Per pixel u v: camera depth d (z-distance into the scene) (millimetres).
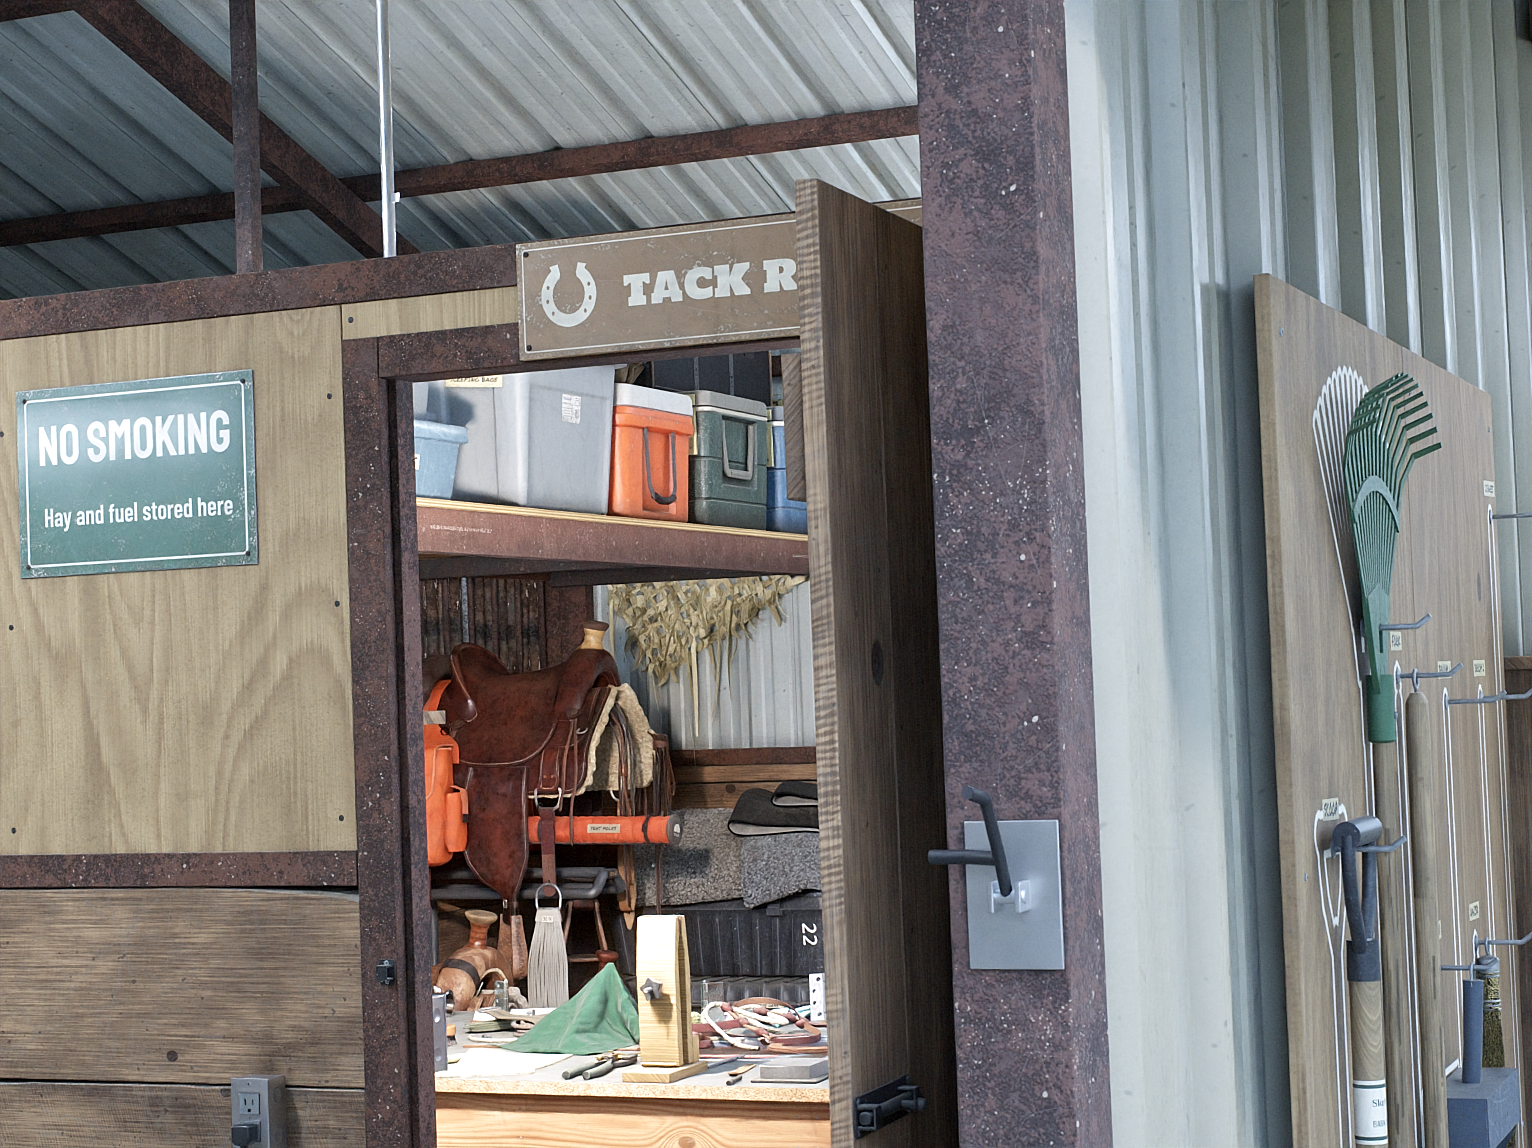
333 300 3847
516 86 7845
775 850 8374
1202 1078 2658
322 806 3838
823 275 2390
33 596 4047
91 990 3987
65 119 8300
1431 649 3716
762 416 8043
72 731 4013
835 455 2395
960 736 2227
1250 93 2987
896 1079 2454
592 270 3674
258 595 3889
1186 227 2699
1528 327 4954
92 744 3998
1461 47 4403
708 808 9234
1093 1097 2224
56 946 4014
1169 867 2604
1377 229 3804
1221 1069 2663
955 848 2227
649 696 9398
